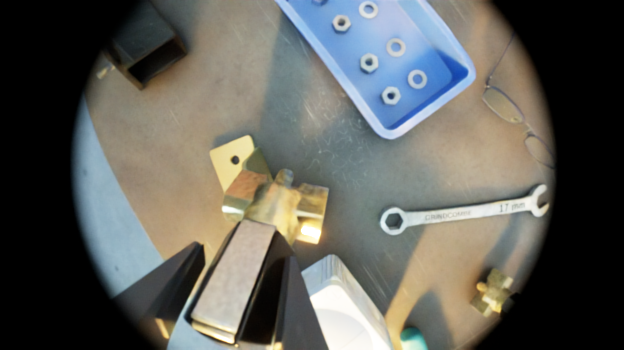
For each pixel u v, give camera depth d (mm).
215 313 55
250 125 227
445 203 220
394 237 225
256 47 222
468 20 206
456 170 217
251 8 220
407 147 219
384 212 215
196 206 237
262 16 219
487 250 220
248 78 224
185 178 236
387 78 213
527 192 213
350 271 230
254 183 109
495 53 206
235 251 72
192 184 235
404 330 226
